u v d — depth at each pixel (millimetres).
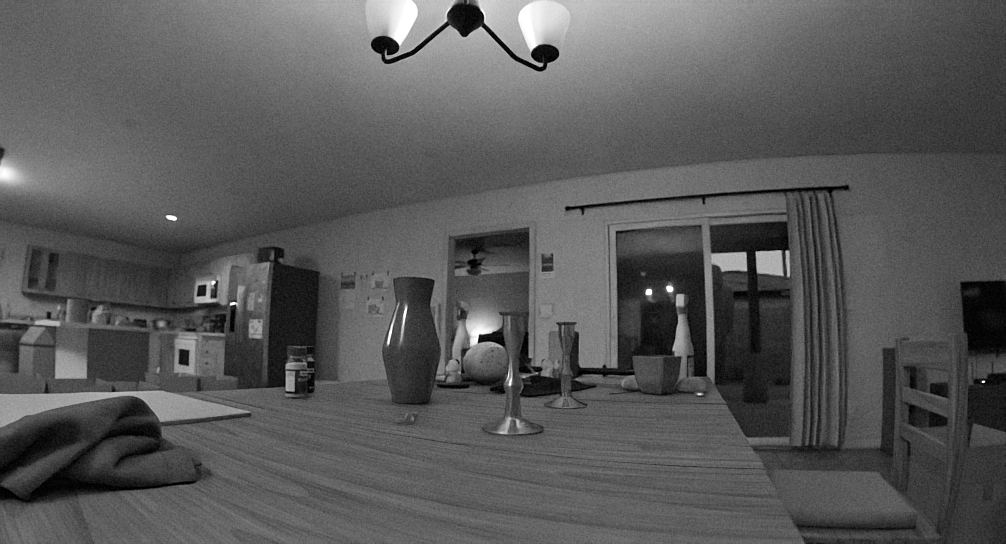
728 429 521
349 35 1963
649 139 3144
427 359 765
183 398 588
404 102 2671
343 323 5012
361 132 3062
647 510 264
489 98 2648
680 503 272
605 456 414
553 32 924
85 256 5225
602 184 3868
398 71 2321
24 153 2481
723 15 1744
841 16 1565
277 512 234
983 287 2333
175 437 374
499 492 305
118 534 161
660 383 910
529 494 302
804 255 2992
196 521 200
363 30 1935
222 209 4706
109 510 183
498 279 9507
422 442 462
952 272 2542
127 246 6157
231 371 4555
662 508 265
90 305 5506
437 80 2433
